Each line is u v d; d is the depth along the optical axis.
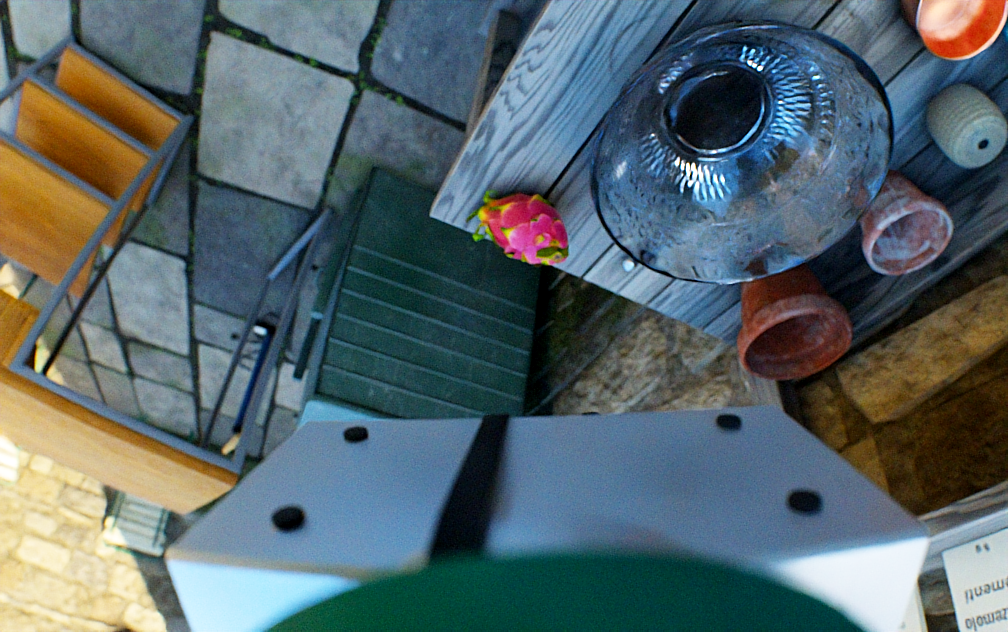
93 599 2.552
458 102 1.373
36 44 1.119
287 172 1.573
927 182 0.527
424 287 1.438
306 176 1.587
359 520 0.085
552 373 1.525
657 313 1.152
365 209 1.466
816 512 0.078
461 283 1.502
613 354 1.255
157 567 2.866
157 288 2.060
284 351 2.417
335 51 1.245
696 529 0.078
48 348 2.535
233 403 2.896
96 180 1.266
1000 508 0.285
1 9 1.005
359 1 1.135
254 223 1.754
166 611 2.758
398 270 1.422
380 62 1.275
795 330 0.678
